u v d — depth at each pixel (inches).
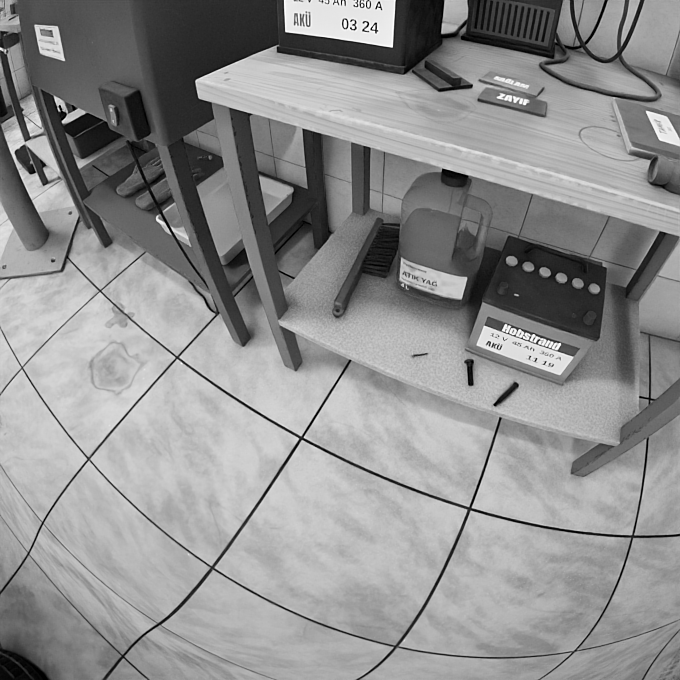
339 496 24.08
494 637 12.05
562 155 14.01
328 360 35.25
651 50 25.82
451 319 30.23
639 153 14.32
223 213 39.46
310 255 47.03
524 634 11.86
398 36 18.64
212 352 33.87
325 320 29.10
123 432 24.07
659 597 11.04
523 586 17.03
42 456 17.00
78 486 16.76
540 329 23.21
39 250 38.57
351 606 15.29
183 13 19.49
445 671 7.45
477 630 13.10
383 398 32.40
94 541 11.68
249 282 42.25
